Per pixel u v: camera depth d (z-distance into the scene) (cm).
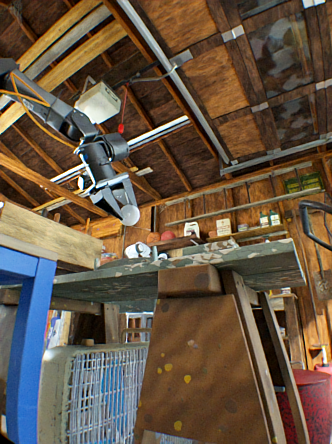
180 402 31.6
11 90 52.4
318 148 278.9
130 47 237.5
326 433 63.2
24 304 32.7
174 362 34.4
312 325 226.4
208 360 32.2
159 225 377.8
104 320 84.1
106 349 51.0
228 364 30.8
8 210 92.3
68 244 114.8
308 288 241.4
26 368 29.0
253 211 305.9
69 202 420.4
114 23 165.0
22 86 51.8
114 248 396.5
